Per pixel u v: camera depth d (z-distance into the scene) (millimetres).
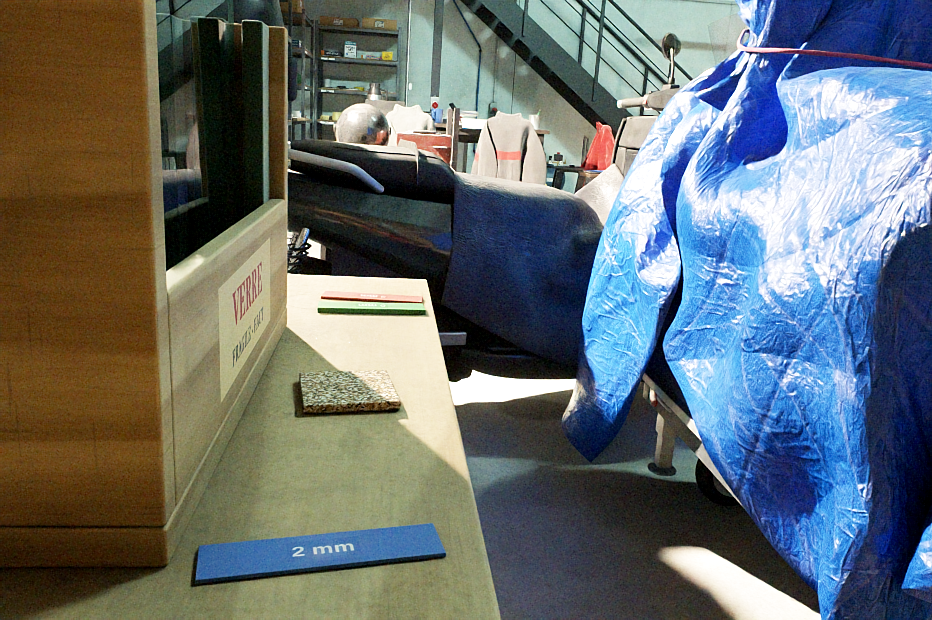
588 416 1928
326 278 815
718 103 1385
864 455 872
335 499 351
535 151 4594
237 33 553
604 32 9634
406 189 2100
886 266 850
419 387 504
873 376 858
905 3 1281
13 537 281
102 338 265
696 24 9728
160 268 267
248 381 453
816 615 1568
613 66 9755
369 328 635
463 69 9571
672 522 1905
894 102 947
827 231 944
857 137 983
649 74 9829
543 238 2176
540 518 1884
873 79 1013
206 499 344
